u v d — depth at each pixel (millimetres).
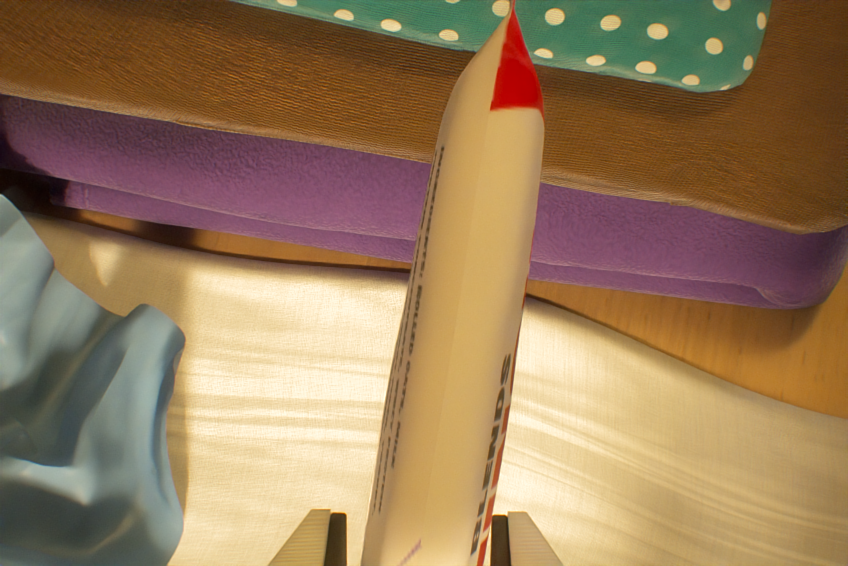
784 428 566
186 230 580
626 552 545
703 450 561
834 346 580
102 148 550
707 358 575
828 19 554
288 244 580
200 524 539
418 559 209
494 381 210
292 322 568
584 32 523
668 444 561
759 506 554
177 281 571
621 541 547
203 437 551
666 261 552
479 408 209
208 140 553
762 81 540
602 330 575
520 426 560
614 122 531
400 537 210
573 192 552
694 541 548
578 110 532
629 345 574
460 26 523
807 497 557
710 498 554
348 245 572
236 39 536
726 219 549
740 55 524
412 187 548
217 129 536
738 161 529
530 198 211
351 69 536
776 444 563
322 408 557
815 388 573
